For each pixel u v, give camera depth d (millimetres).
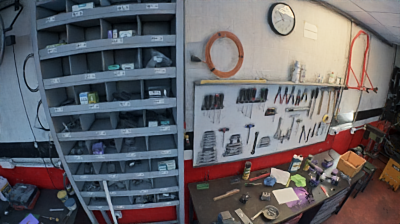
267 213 1279
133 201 1397
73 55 876
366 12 1028
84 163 1211
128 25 1069
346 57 1547
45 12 757
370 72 1763
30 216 1058
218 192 1593
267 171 1792
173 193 1511
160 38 889
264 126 1609
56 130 970
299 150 1921
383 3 681
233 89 1393
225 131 1535
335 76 1611
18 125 1135
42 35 772
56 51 783
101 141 1237
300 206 1313
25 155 1251
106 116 1286
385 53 1721
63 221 1130
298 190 1506
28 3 810
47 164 1309
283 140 1747
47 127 1212
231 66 1337
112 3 984
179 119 1092
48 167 1351
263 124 1597
